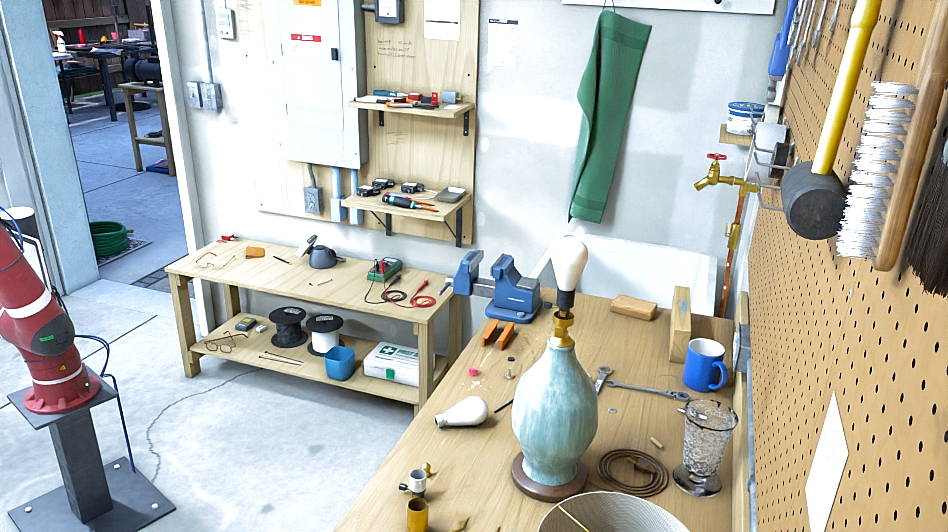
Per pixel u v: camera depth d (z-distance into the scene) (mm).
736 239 2076
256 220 3172
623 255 2489
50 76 3488
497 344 1686
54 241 3681
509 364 1604
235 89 2942
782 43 1411
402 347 2957
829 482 565
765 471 898
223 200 3192
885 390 465
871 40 700
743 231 2385
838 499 534
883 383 472
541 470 1198
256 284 2762
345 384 2820
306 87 2688
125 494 2415
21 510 2332
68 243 3749
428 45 2566
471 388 1509
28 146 3469
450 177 2741
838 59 879
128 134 7136
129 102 5724
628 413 1443
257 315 3394
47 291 1806
